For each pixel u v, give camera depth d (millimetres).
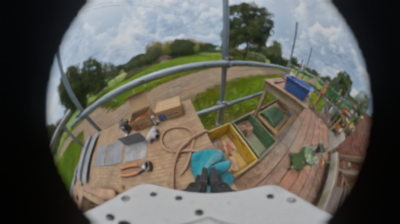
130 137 266
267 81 758
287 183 493
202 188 55
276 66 769
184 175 226
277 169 696
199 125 402
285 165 698
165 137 346
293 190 374
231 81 8920
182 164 258
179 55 48720
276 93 717
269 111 1177
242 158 907
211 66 491
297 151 785
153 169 226
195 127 393
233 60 483
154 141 324
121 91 306
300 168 509
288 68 965
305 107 412
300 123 1207
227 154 970
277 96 715
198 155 271
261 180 664
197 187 51
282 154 838
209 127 4286
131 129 364
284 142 978
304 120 1249
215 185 59
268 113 1135
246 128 1088
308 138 877
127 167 191
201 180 61
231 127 1021
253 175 723
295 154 659
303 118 1304
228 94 6721
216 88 7469
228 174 126
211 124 4447
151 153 277
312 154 394
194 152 298
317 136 813
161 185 184
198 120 427
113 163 181
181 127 382
